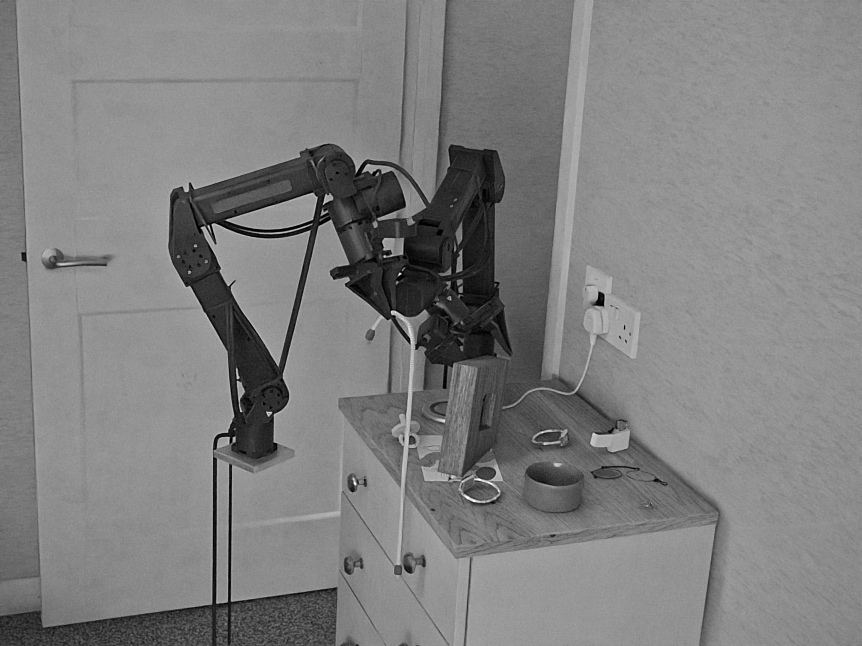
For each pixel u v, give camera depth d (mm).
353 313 3510
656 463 2267
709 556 2138
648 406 2339
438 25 3378
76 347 3283
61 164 3130
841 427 1849
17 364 3372
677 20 2171
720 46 2062
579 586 2067
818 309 1879
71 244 3198
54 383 3294
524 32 3552
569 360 2614
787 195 1929
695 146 2146
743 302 2049
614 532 2049
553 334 2638
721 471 2137
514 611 2040
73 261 3150
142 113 3165
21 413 3417
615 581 2088
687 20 2143
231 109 3234
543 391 2550
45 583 3457
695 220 2160
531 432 2363
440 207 2309
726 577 2143
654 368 2312
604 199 2439
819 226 1865
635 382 2377
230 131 3251
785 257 1943
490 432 2270
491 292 2568
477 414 2190
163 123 3189
